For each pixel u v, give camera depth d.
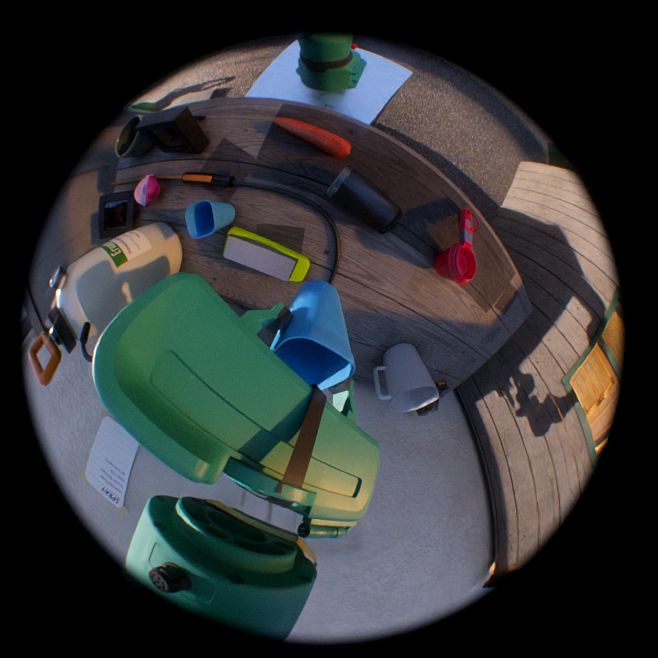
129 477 0.144
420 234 0.304
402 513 0.334
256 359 0.082
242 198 0.264
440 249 0.319
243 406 0.068
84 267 0.080
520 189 0.400
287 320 0.124
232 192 0.252
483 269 0.329
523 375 0.501
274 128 0.166
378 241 0.326
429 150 0.562
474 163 0.510
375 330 0.487
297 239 0.330
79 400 0.134
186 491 0.212
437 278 0.369
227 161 0.203
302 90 0.147
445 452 0.564
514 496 0.247
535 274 0.464
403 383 0.413
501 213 0.653
